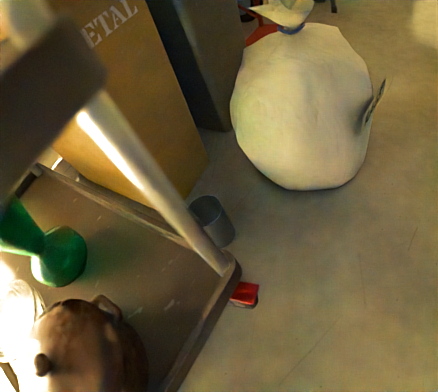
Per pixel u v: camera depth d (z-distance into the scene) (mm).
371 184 598
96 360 306
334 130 451
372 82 772
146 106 505
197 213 609
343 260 530
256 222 635
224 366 486
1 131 109
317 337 468
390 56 818
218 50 632
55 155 839
